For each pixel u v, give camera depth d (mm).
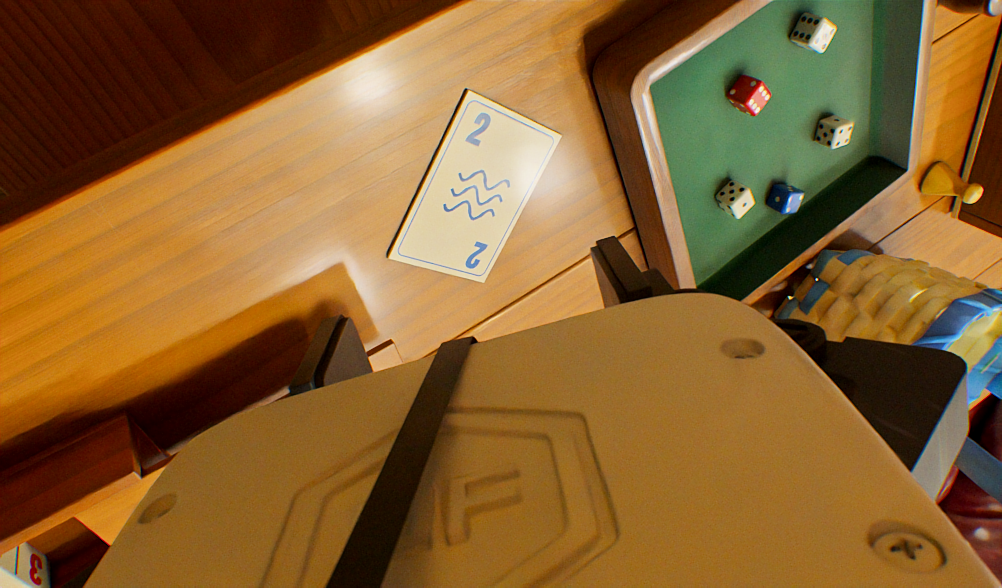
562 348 98
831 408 72
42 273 253
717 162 397
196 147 257
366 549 61
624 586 56
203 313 294
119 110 500
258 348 317
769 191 437
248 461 94
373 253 321
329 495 81
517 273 374
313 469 87
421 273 342
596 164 362
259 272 297
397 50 276
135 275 271
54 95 475
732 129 389
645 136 319
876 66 423
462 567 64
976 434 2060
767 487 63
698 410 76
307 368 150
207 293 290
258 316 308
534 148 333
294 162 279
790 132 417
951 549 54
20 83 462
